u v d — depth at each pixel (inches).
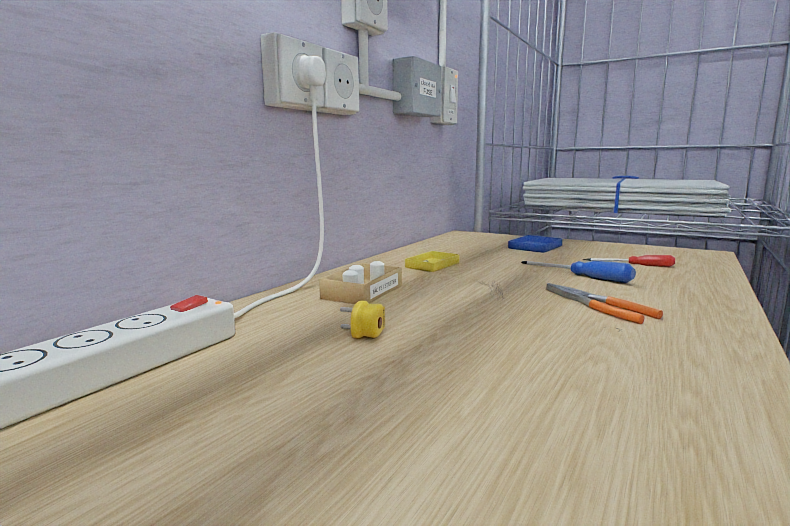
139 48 19.35
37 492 10.51
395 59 35.36
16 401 13.10
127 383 15.62
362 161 33.60
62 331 18.01
